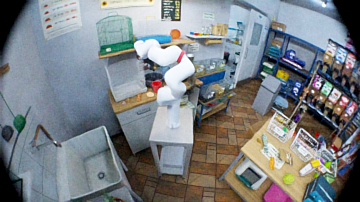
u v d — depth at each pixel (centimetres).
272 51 306.0
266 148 88.1
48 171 49.3
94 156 103.9
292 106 276.6
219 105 237.0
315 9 155.0
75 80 111.8
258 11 208.7
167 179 143.2
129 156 165.3
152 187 133.3
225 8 169.1
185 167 122.5
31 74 57.2
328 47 106.0
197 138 197.2
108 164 100.0
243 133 205.4
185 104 190.1
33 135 47.5
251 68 330.5
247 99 290.3
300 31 243.3
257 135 104.9
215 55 220.6
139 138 151.2
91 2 78.5
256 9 201.5
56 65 89.5
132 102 121.8
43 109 70.5
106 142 106.5
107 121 166.3
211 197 124.5
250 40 251.9
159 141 94.4
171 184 138.1
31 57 56.7
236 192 116.8
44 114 70.5
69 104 119.2
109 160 103.4
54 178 52.1
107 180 87.6
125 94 123.8
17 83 38.6
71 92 114.7
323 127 206.1
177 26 148.7
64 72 99.1
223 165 159.3
